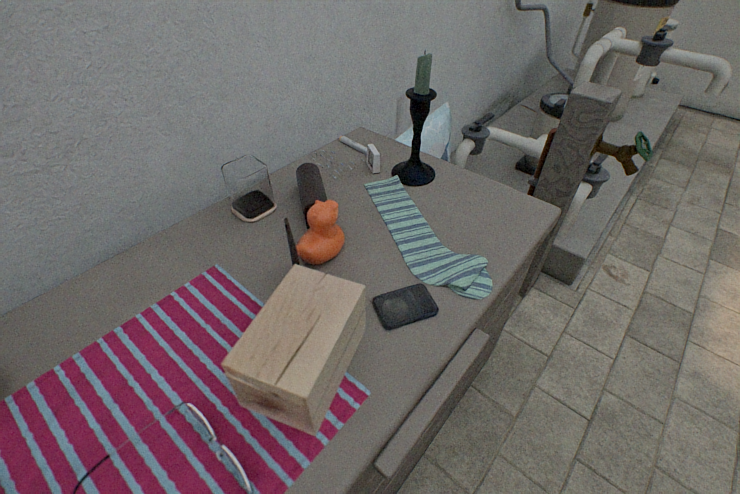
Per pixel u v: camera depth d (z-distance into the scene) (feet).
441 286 1.976
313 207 1.986
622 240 4.915
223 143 2.613
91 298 1.886
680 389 3.469
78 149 1.974
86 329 1.757
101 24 1.818
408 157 2.898
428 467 2.971
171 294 1.908
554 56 7.294
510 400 3.369
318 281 1.562
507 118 6.391
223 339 1.726
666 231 5.065
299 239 2.066
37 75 1.723
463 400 3.361
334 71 3.104
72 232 2.130
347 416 1.487
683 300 4.216
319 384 1.305
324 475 1.340
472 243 2.216
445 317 1.836
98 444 1.399
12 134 1.748
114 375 1.594
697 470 2.987
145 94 2.101
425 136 3.557
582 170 3.121
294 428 1.451
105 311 1.831
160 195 2.431
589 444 3.112
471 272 1.976
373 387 1.576
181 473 1.336
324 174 2.713
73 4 1.710
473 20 4.417
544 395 3.408
